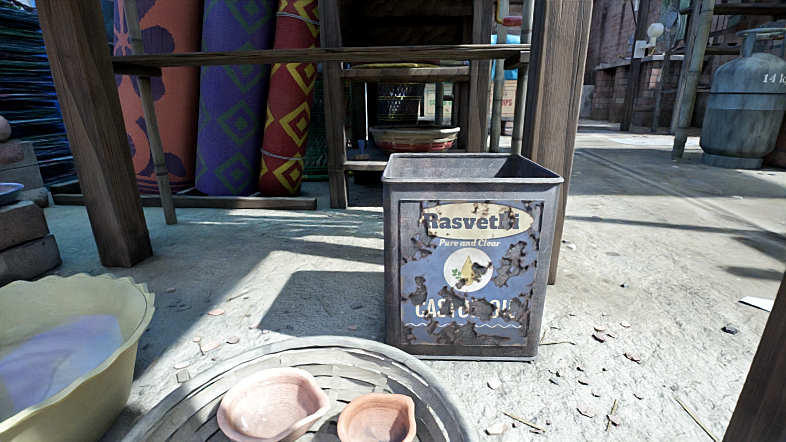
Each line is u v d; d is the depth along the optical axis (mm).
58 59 630
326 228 978
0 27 1230
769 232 917
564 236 908
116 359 330
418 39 1362
